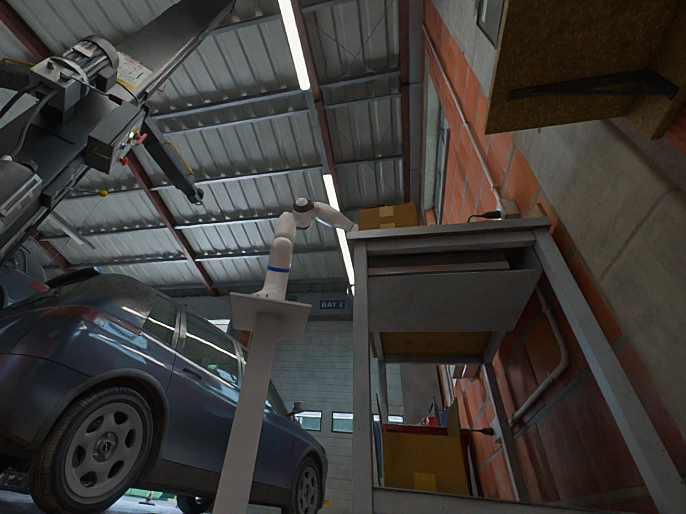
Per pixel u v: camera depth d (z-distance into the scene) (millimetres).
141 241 8192
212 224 7245
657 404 639
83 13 4513
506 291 985
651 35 528
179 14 2421
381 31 4416
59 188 1262
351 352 7069
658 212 572
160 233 7908
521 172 1172
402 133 5494
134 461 2045
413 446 806
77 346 1915
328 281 8118
